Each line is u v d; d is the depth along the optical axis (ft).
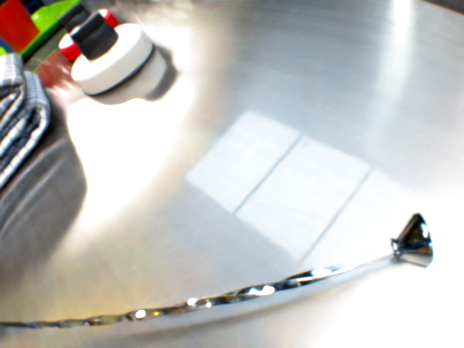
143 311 0.414
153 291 0.471
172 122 0.674
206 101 0.667
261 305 0.398
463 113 0.414
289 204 0.463
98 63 0.832
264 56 0.678
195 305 0.390
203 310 0.424
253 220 0.473
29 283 0.590
